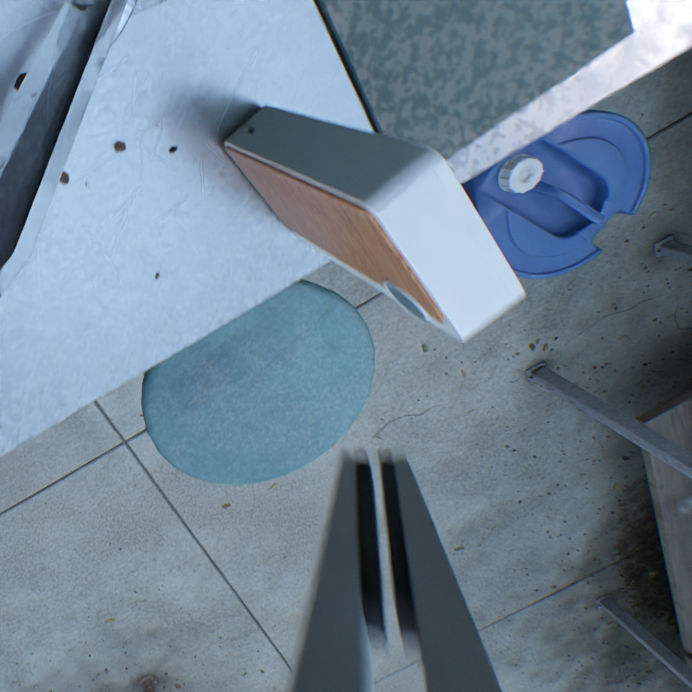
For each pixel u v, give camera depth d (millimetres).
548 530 1842
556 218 994
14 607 1694
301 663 61
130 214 328
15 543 1599
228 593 1779
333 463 1624
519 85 321
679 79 1302
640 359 1610
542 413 1645
